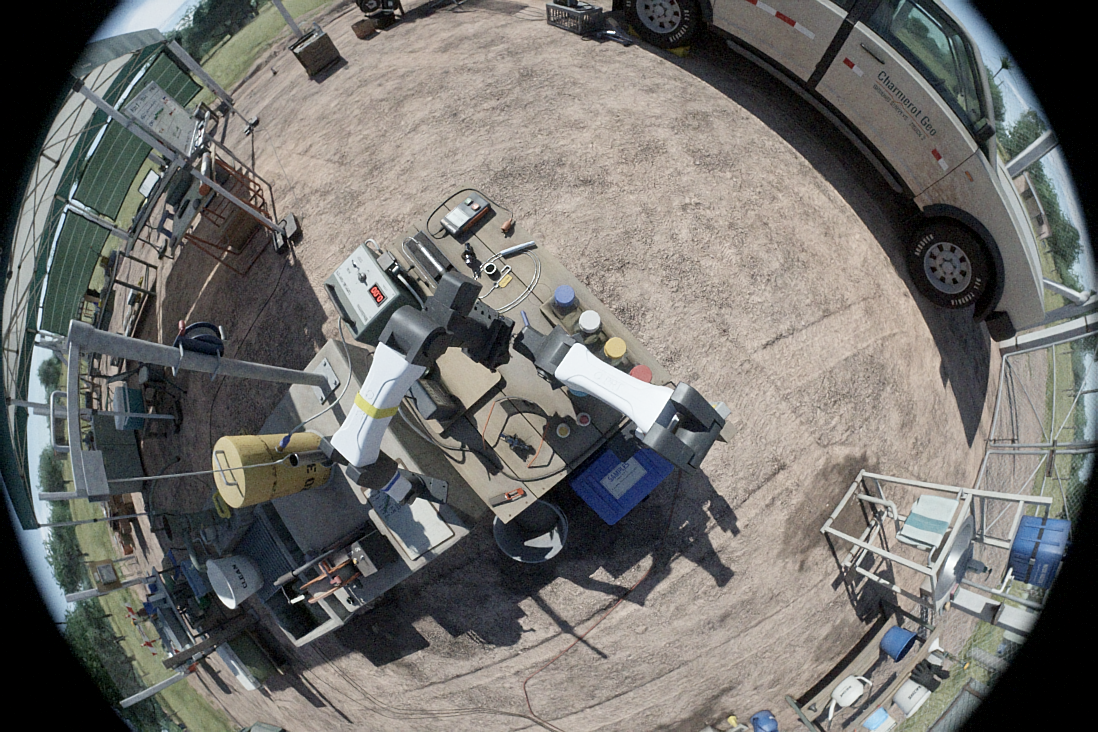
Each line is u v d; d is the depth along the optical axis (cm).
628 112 162.9
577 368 46.5
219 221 187.0
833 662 92.1
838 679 71.7
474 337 52.2
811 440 126.6
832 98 100.5
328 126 186.8
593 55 176.5
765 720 80.8
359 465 38.8
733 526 124.4
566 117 164.7
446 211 91.3
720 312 140.3
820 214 144.2
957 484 98.7
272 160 189.6
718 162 153.3
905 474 113.2
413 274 86.8
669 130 158.9
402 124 175.6
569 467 78.0
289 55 257.6
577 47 179.7
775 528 121.6
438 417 70.3
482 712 112.3
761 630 110.4
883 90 62.1
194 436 154.4
